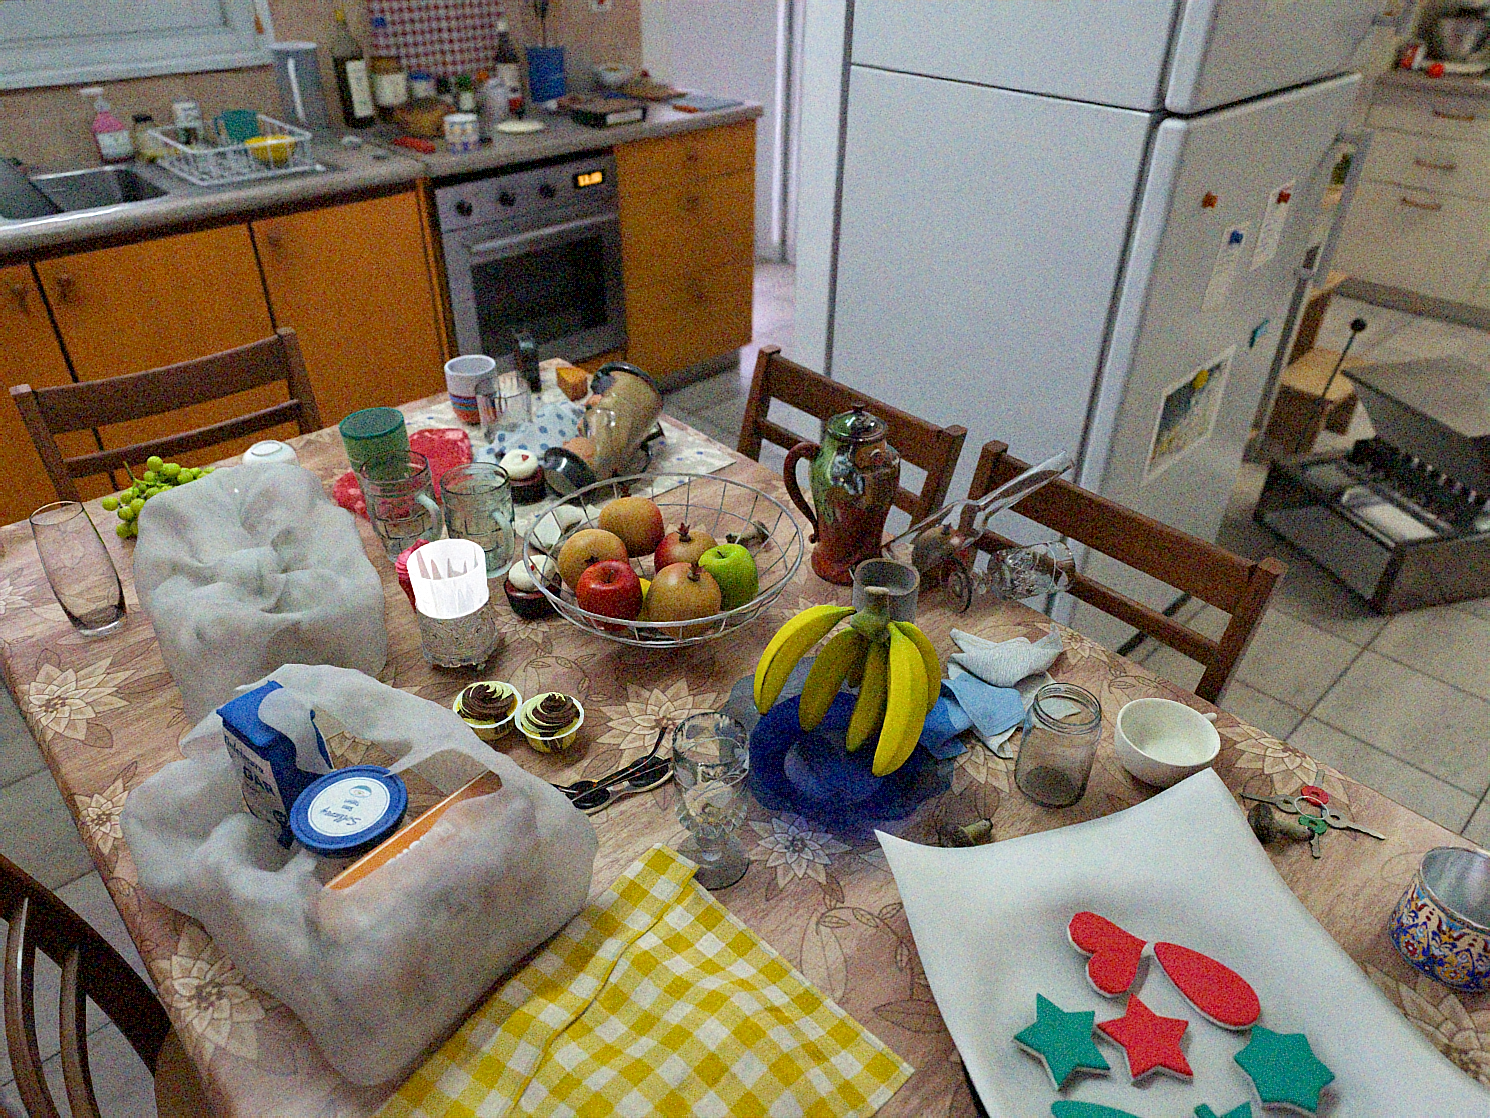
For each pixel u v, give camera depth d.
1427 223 4.229
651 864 0.968
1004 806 1.046
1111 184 1.659
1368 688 2.388
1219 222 1.760
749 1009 0.818
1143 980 0.877
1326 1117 0.780
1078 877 0.937
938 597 1.346
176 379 1.706
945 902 0.888
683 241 3.379
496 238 2.872
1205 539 2.450
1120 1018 0.834
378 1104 0.789
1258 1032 0.820
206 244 2.377
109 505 1.421
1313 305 3.382
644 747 1.111
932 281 1.985
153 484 1.448
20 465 2.298
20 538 1.433
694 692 1.186
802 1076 0.774
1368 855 1.000
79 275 2.228
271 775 0.920
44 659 1.223
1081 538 1.406
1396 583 2.561
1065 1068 0.797
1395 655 2.490
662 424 1.748
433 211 2.739
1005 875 0.940
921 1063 0.821
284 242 2.496
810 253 2.235
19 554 1.405
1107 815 1.038
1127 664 1.236
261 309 2.522
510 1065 0.806
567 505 1.524
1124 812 1.004
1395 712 2.321
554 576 1.311
